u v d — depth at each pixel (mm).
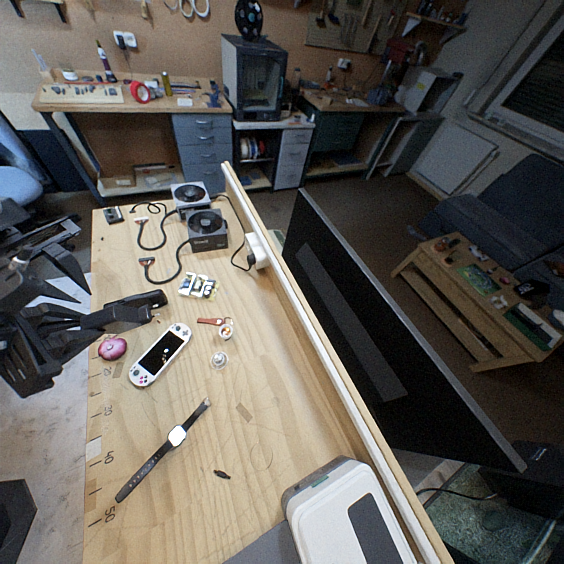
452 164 2733
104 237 798
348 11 1944
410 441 610
